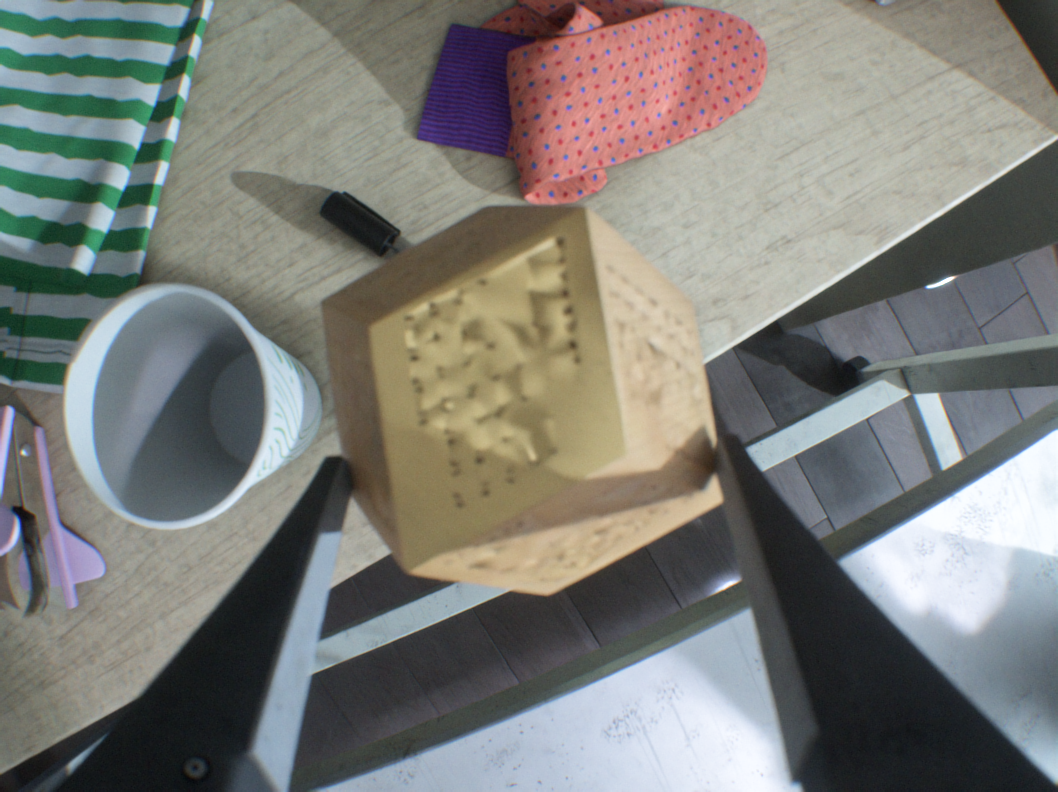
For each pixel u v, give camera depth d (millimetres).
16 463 309
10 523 269
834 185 346
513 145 340
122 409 261
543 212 138
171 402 297
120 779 88
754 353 1088
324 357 339
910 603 385
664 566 1078
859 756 87
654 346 142
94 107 331
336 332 156
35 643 331
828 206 345
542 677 424
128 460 256
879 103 348
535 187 332
